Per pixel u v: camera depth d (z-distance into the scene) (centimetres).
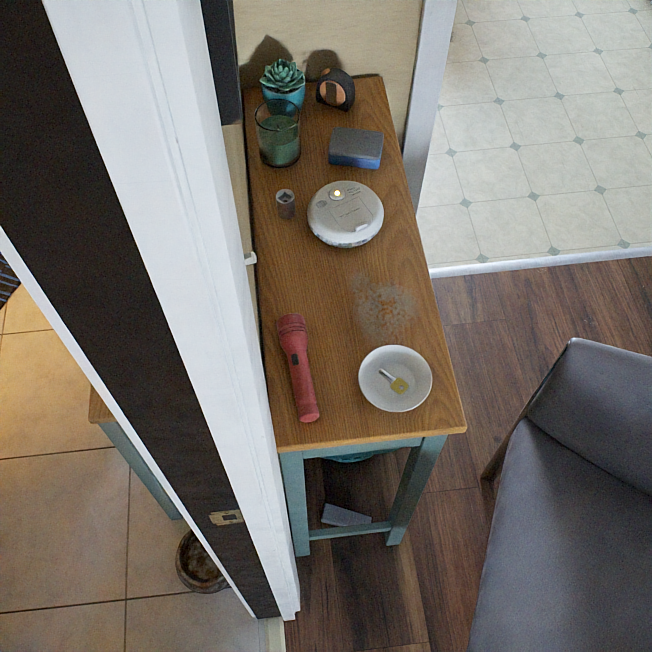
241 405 51.8
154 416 51.6
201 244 34.2
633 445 113.2
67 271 34.8
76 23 21.9
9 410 183.4
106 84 24.1
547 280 204.0
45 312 38.7
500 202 220.1
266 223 114.1
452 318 197.4
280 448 93.5
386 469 173.9
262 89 122.8
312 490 171.2
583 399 114.3
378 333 102.8
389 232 112.9
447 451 176.3
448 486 171.5
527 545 119.6
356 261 109.9
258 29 122.3
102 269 35.0
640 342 192.6
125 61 23.3
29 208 30.5
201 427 54.5
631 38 262.7
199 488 68.0
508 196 221.4
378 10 121.8
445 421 95.2
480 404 183.1
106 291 36.7
